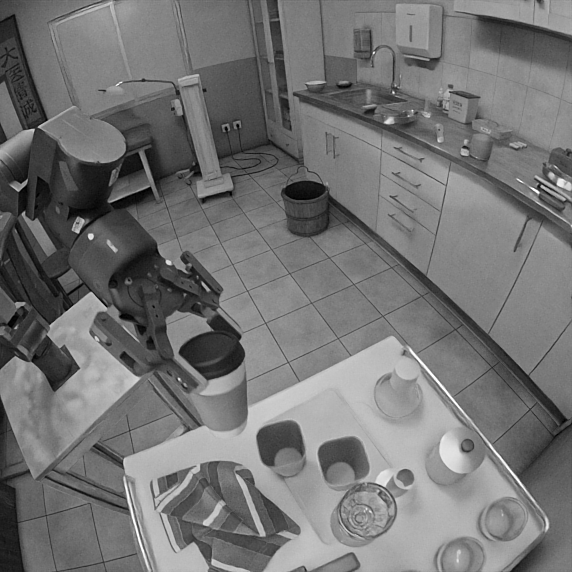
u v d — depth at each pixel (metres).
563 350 1.049
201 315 0.325
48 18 1.808
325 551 0.377
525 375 1.365
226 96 3.209
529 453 1.157
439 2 1.330
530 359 1.239
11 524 1.002
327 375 0.583
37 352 0.518
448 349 1.611
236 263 2.260
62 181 0.208
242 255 2.315
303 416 0.530
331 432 0.505
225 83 3.105
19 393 0.566
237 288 2.085
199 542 0.390
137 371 0.238
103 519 1.134
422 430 0.488
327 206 2.323
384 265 2.102
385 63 1.996
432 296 1.876
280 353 1.713
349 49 2.258
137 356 0.229
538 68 1.067
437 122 1.519
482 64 1.344
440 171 1.363
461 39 1.364
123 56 2.479
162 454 0.499
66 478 0.498
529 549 0.295
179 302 0.290
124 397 0.564
